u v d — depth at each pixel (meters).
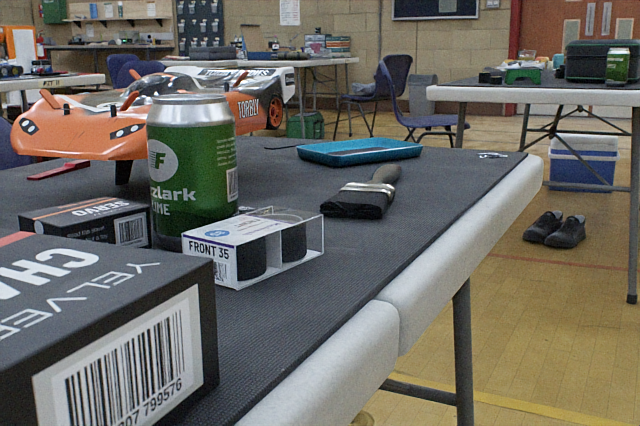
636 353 1.975
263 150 0.980
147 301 0.257
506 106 7.974
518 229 3.268
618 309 2.295
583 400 1.722
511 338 2.082
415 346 2.034
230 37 9.444
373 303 0.418
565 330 2.135
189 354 0.286
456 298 0.912
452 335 2.107
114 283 0.267
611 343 2.041
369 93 5.367
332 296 0.418
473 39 7.985
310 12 8.826
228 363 0.333
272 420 0.291
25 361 0.205
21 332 0.222
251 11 9.206
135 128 0.606
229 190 0.505
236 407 0.292
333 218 0.602
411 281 0.456
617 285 2.518
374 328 0.387
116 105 0.664
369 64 8.628
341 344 0.362
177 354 0.278
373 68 8.616
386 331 0.396
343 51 8.444
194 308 0.287
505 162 0.866
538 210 3.625
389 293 0.436
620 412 1.665
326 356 0.348
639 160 2.233
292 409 0.302
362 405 0.378
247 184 0.749
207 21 9.520
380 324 0.393
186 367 0.285
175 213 0.493
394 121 7.633
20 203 0.671
